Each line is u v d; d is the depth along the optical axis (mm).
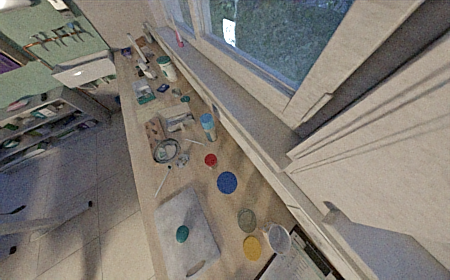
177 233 384
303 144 229
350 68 154
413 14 105
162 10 819
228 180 397
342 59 156
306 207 299
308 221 293
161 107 765
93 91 1436
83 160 1363
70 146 1471
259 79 319
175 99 808
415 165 110
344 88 186
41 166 1321
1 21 743
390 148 121
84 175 1265
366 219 189
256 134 331
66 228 1001
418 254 190
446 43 69
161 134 621
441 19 94
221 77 488
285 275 352
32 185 1201
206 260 370
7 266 842
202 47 524
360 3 119
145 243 957
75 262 880
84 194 1159
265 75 321
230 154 581
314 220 284
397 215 145
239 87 450
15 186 1191
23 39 862
